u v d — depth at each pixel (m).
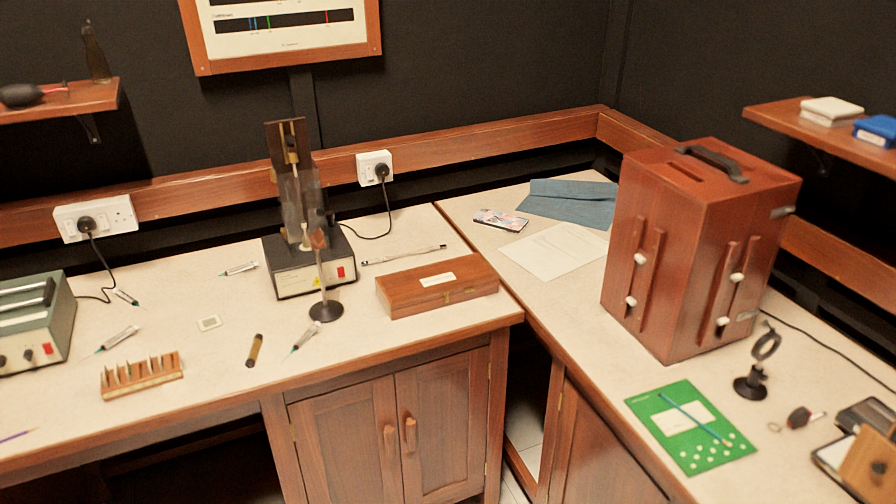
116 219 1.520
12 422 1.206
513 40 1.851
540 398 2.372
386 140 1.809
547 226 1.851
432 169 1.971
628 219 1.319
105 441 1.198
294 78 1.622
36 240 1.512
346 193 1.862
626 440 1.259
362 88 1.738
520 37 1.856
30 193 1.529
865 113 1.248
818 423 1.180
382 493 1.697
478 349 1.540
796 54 1.390
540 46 1.899
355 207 1.900
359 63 1.698
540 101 2.004
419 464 1.686
